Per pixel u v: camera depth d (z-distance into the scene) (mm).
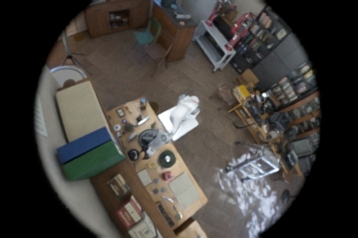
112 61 2586
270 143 2313
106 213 548
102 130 465
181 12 2164
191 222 1184
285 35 2317
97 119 619
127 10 2672
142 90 2525
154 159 1378
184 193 1312
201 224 1906
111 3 2190
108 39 2781
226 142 2610
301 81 2476
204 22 2925
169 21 2292
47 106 489
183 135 2408
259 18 2521
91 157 421
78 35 2524
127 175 662
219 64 2988
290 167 2172
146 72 2712
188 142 2383
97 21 2373
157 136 1071
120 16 2633
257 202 2296
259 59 3101
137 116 1504
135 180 664
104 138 457
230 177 2349
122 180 605
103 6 2146
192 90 2873
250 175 2157
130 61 2708
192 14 3477
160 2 2320
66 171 379
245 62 3434
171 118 1043
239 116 2971
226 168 2347
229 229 1972
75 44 2494
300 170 2312
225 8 2862
